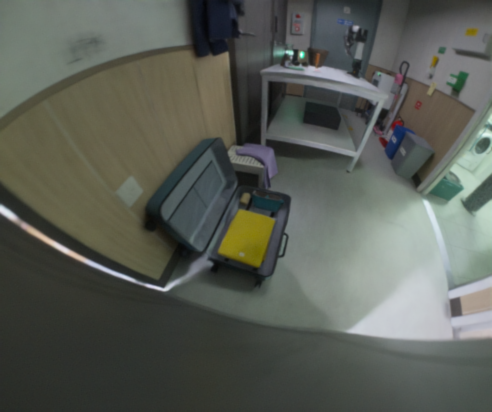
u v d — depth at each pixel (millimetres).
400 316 559
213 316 433
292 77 849
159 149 548
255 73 1126
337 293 706
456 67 471
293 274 794
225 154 895
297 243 906
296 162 1381
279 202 940
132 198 474
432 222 903
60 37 103
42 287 64
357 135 1770
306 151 1493
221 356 126
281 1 1099
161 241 683
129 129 395
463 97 502
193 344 139
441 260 697
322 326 611
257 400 58
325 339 319
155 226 562
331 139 1227
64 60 141
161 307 283
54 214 228
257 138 1661
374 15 1042
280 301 709
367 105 2217
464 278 557
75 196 280
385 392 50
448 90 639
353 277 749
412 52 983
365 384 70
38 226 187
